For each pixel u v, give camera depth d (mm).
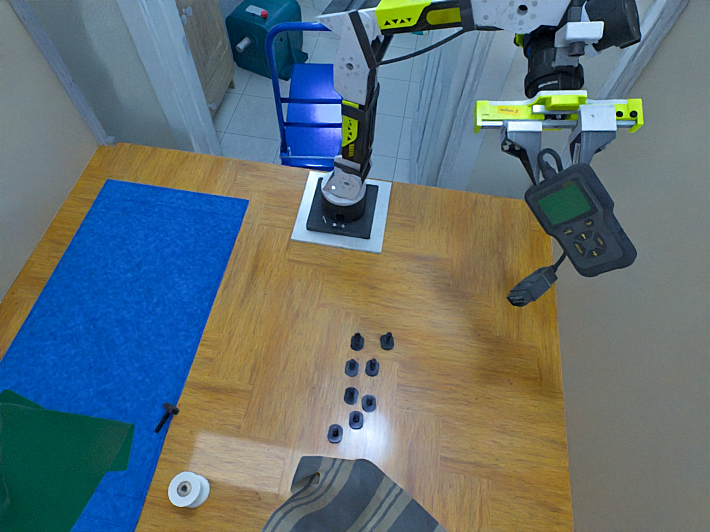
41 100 914
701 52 581
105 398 798
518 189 1339
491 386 828
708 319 498
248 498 726
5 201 865
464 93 1151
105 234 974
